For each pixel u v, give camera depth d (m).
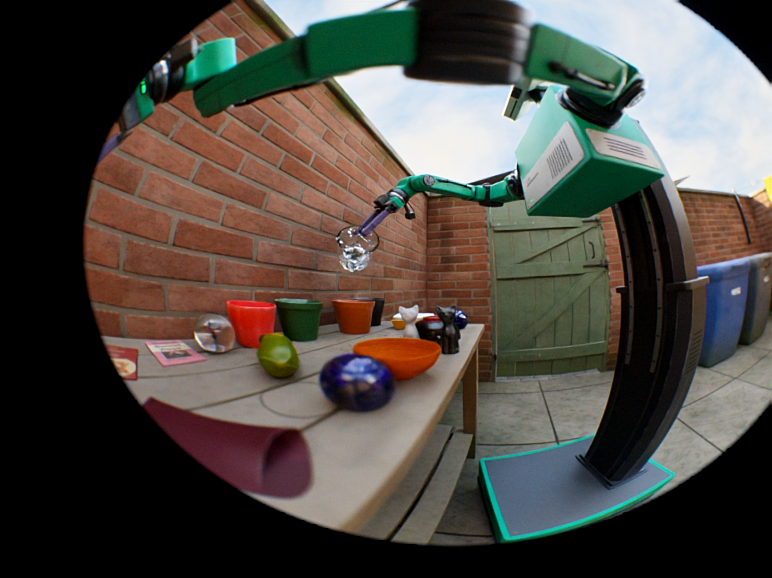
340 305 0.506
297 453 0.055
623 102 0.183
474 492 0.247
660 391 0.191
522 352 1.379
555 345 1.363
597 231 1.504
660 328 0.251
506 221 1.641
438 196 1.807
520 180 0.511
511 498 0.139
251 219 0.393
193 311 0.212
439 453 0.397
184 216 0.215
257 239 0.414
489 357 1.430
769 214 0.735
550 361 1.335
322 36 0.058
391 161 1.183
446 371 0.285
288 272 0.507
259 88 0.090
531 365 1.355
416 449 0.100
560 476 0.197
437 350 0.287
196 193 0.237
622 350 0.335
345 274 0.766
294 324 0.370
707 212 1.267
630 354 0.306
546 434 0.605
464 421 0.547
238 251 0.354
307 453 0.059
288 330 0.365
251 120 0.327
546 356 1.334
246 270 0.372
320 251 0.648
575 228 1.546
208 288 0.263
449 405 1.019
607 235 1.478
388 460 0.076
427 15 0.058
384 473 0.059
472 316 1.535
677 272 0.247
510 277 1.536
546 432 0.623
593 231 1.511
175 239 0.194
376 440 0.101
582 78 0.117
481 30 0.067
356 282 0.823
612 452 0.185
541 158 0.364
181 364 0.091
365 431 0.113
